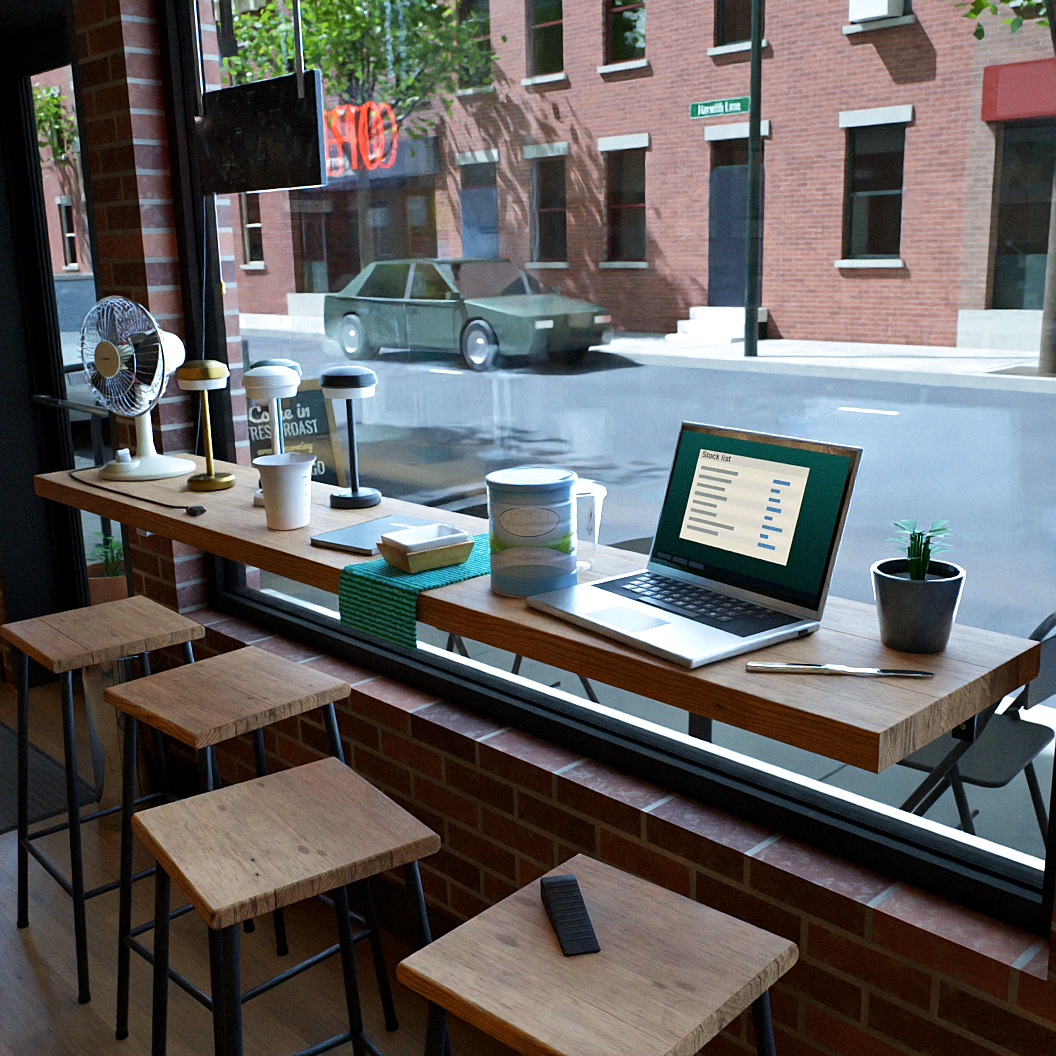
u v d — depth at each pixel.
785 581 1.541
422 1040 2.277
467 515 2.191
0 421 3.968
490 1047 2.253
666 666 1.391
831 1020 1.786
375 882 2.640
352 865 1.516
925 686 1.310
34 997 2.438
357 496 2.265
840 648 1.437
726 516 1.639
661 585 1.656
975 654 1.406
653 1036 1.173
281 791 1.722
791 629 1.464
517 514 1.647
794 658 1.407
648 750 2.117
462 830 2.386
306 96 2.345
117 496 2.439
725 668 1.380
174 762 3.296
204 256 2.753
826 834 1.843
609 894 1.430
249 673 2.205
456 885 2.435
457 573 1.790
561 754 2.228
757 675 1.355
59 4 3.219
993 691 1.366
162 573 3.166
